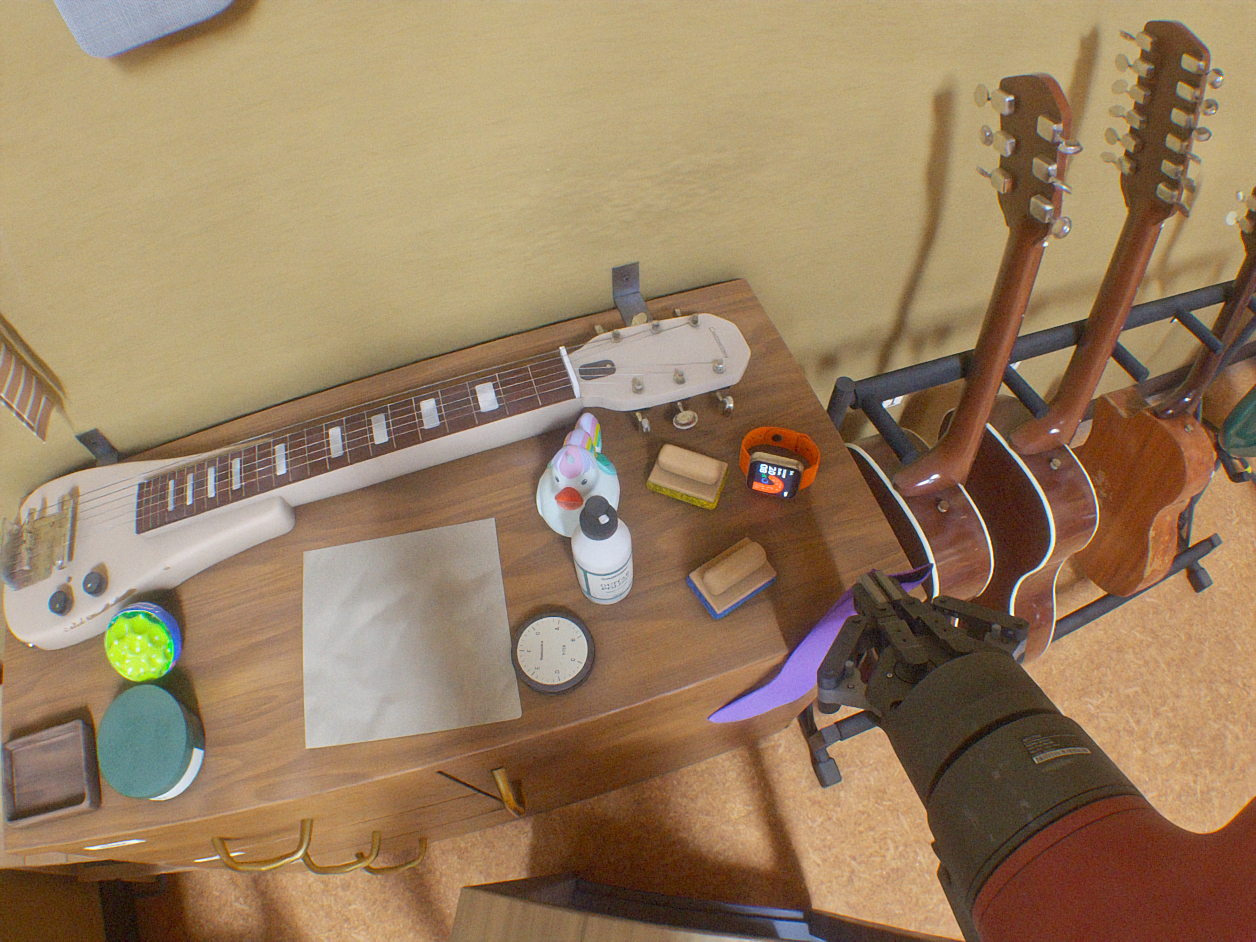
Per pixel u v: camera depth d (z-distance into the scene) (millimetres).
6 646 561
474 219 619
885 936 650
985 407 779
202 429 712
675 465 612
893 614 377
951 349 1096
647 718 636
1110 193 857
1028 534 912
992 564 848
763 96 594
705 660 560
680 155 628
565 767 741
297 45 425
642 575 599
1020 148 557
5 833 465
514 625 579
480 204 607
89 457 674
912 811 1172
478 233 634
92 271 502
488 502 639
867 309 931
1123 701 1244
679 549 611
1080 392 840
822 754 1200
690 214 696
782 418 678
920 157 712
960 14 555
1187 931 137
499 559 609
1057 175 531
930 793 269
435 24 450
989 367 741
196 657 563
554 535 620
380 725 535
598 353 661
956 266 906
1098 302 759
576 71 523
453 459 652
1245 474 1277
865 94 619
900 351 1051
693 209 692
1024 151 553
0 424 581
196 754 503
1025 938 181
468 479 651
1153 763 1170
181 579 592
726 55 547
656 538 617
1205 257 1109
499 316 735
